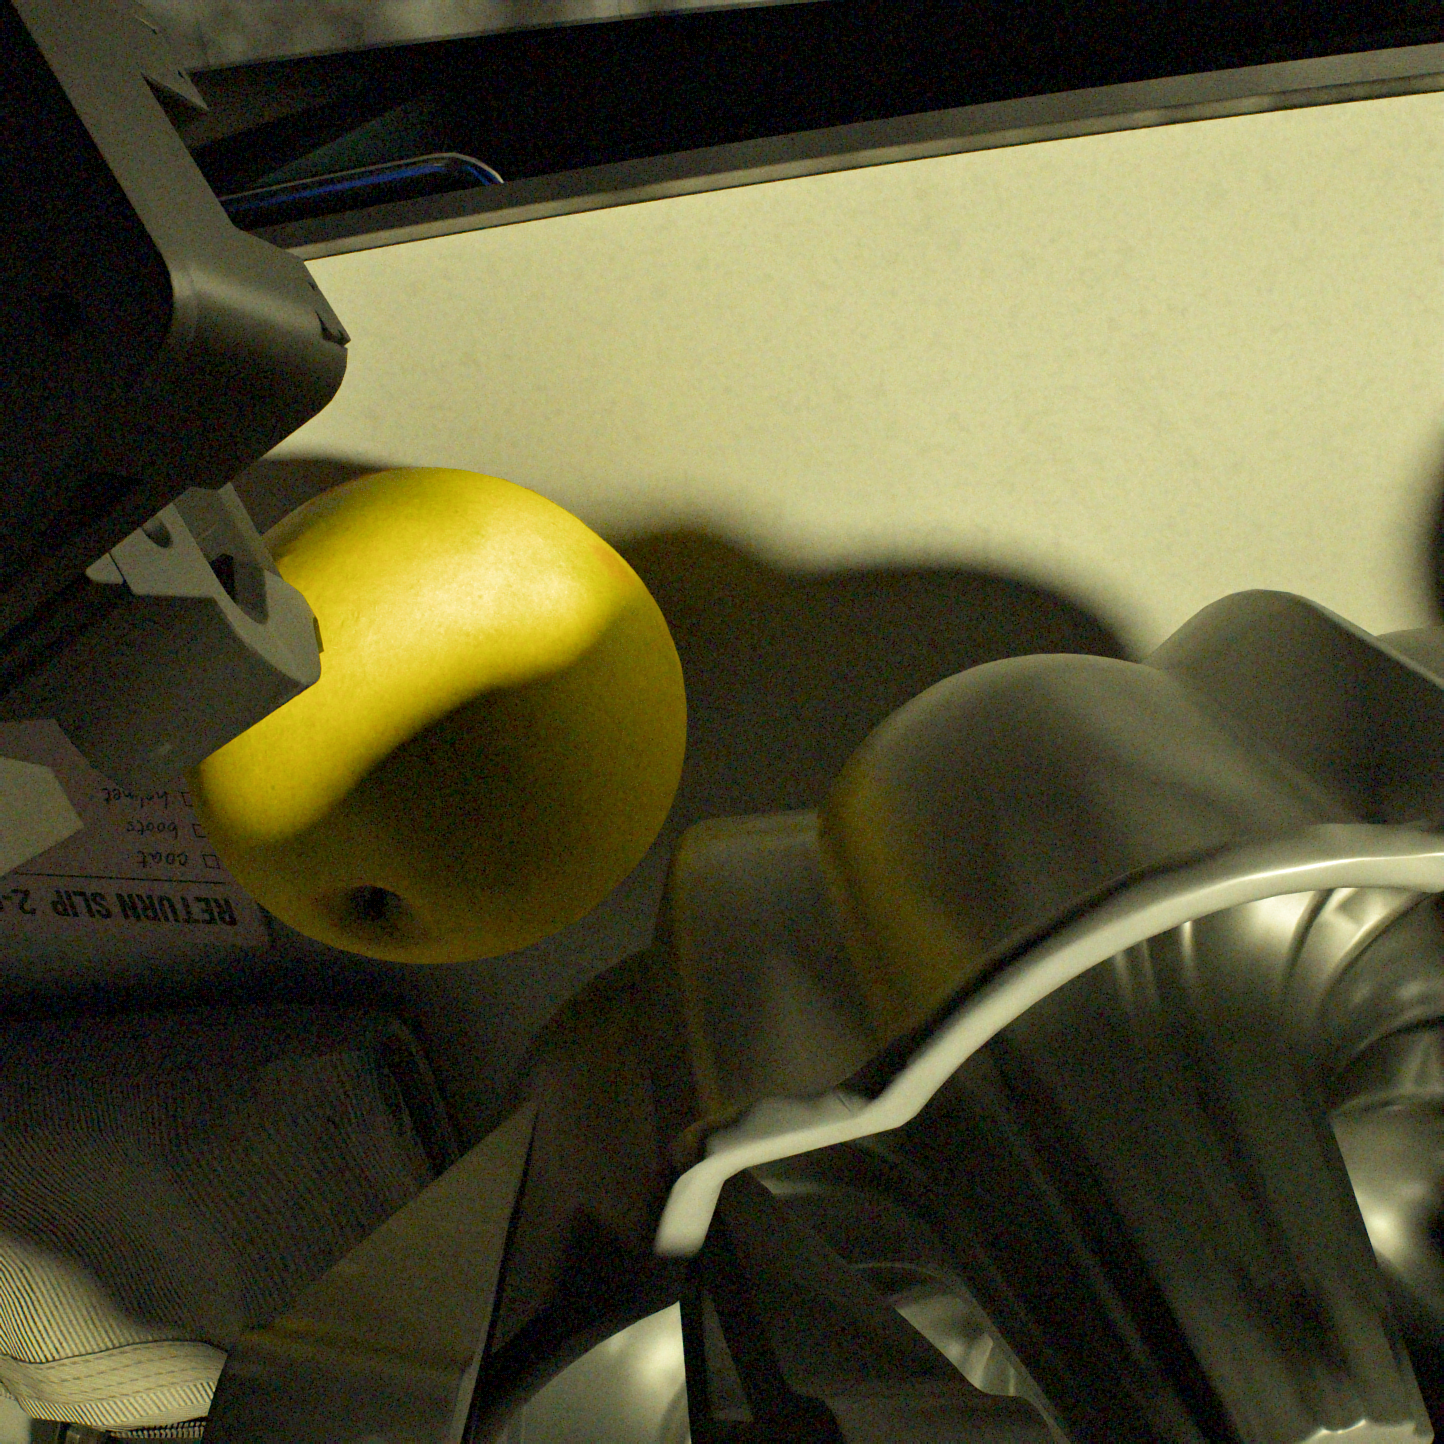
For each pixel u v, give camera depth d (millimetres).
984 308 295
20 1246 466
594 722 275
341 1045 404
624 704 280
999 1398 144
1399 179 268
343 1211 429
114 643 133
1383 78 261
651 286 306
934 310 297
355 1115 411
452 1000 416
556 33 1152
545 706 269
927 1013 165
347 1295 152
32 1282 473
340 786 264
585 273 307
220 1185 413
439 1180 177
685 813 369
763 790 361
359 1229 433
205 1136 405
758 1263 171
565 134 1190
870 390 308
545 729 269
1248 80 279
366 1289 154
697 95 1156
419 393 328
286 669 143
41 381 96
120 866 413
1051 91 882
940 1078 165
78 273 95
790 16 1113
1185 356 292
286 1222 428
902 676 339
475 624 267
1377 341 283
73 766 398
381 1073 404
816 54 1124
